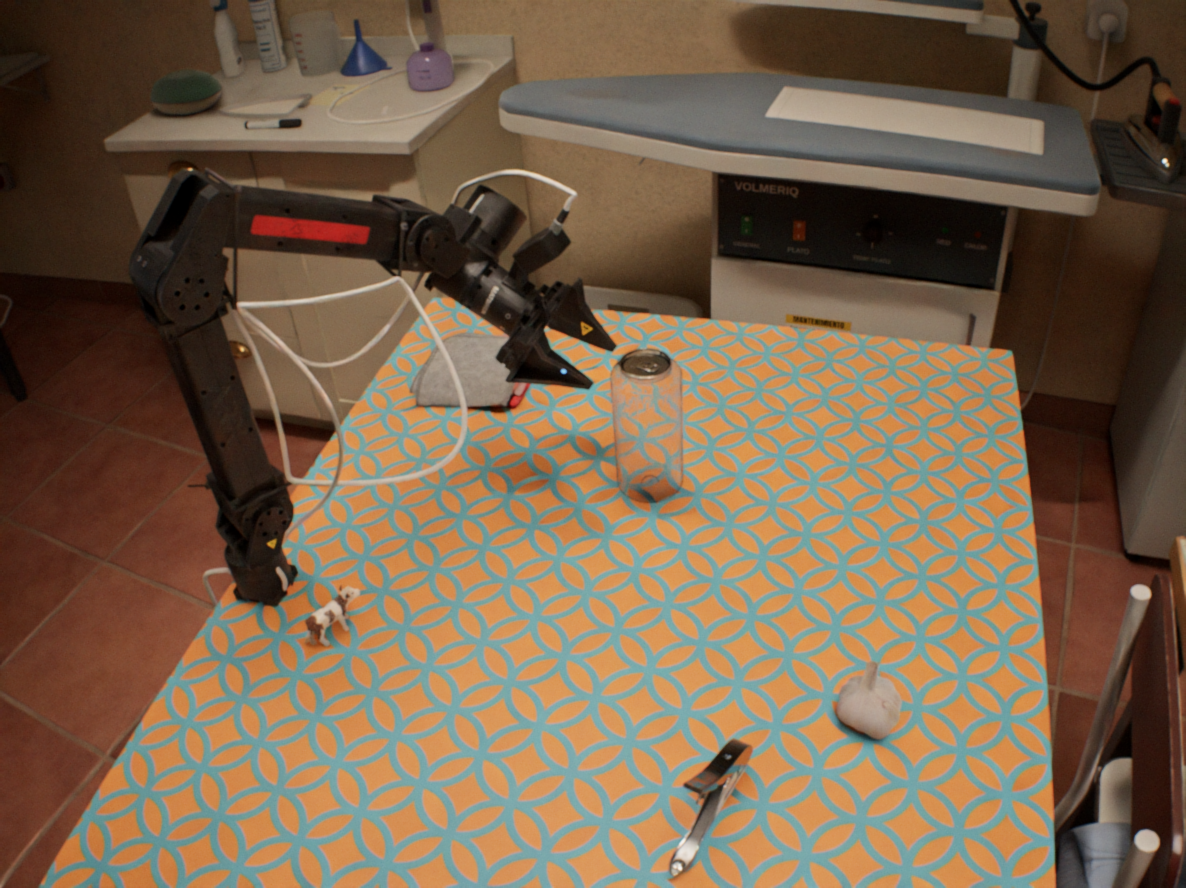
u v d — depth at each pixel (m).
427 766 0.846
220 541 2.262
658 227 2.433
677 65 2.150
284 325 2.287
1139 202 1.495
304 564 1.052
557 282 1.095
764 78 1.896
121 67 2.597
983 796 0.782
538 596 0.999
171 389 2.782
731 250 1.895
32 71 2.698
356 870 0.767
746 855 0.762
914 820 0.772
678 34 2.102
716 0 2.026
